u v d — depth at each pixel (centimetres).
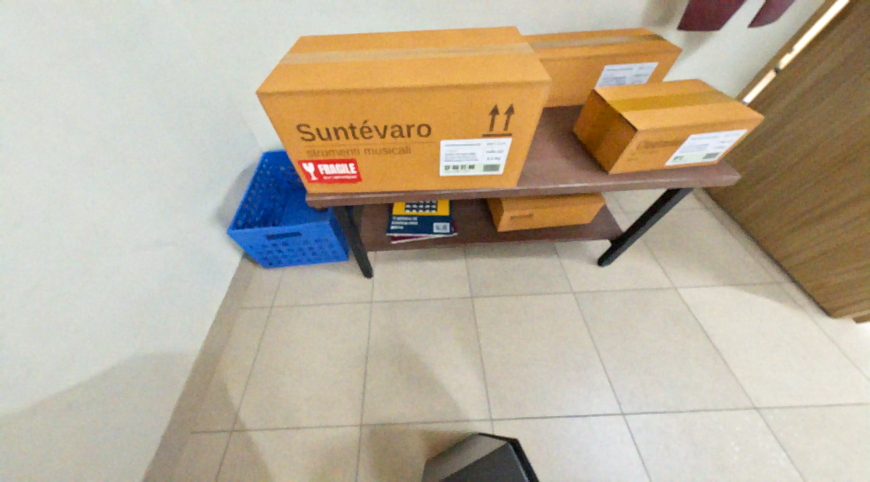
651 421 62.8
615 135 50.6
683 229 96.0
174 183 64.3
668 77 84.7
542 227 81.2
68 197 44.9
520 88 37.0
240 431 64.7
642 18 71.9
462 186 52.2
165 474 58.3
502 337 75.7
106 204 50.3
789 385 66.1
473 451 40.4
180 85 67.3
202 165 72.8
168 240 62.1
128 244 53.7
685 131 46.8
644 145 48.4
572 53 61.9
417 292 85.1
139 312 55.1
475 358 72.6
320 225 75.3
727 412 63.3
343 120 40.9
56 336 42.6
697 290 81.9
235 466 60.7
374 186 52.2
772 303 78.6
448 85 36.7
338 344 76.2
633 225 72.4
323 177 50.1
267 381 71.1
